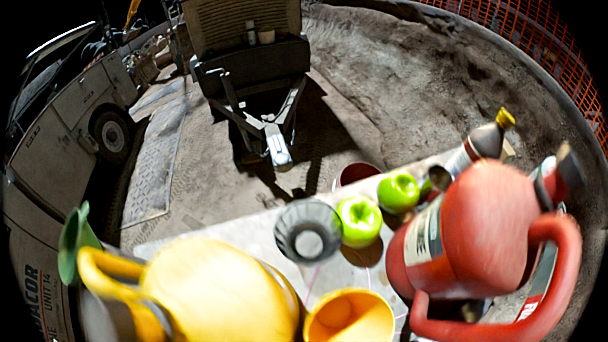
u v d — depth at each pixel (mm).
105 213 1148
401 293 220
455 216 118
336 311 222
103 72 869
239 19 973
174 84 2809
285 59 1179
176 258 117
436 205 167
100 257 83
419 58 1157
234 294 107
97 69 737
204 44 1038
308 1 2416
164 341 51
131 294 69
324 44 2289
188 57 2846
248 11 955
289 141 1573
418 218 207
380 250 279
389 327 118
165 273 100
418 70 1216
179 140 1680
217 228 306
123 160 1505
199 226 1140
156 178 1389
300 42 1093
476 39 535
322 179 1344
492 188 91
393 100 1532
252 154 1438
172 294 83
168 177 1389
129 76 1474
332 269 266
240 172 1396
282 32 1205
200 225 1144
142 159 1559
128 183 1368
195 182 1354
